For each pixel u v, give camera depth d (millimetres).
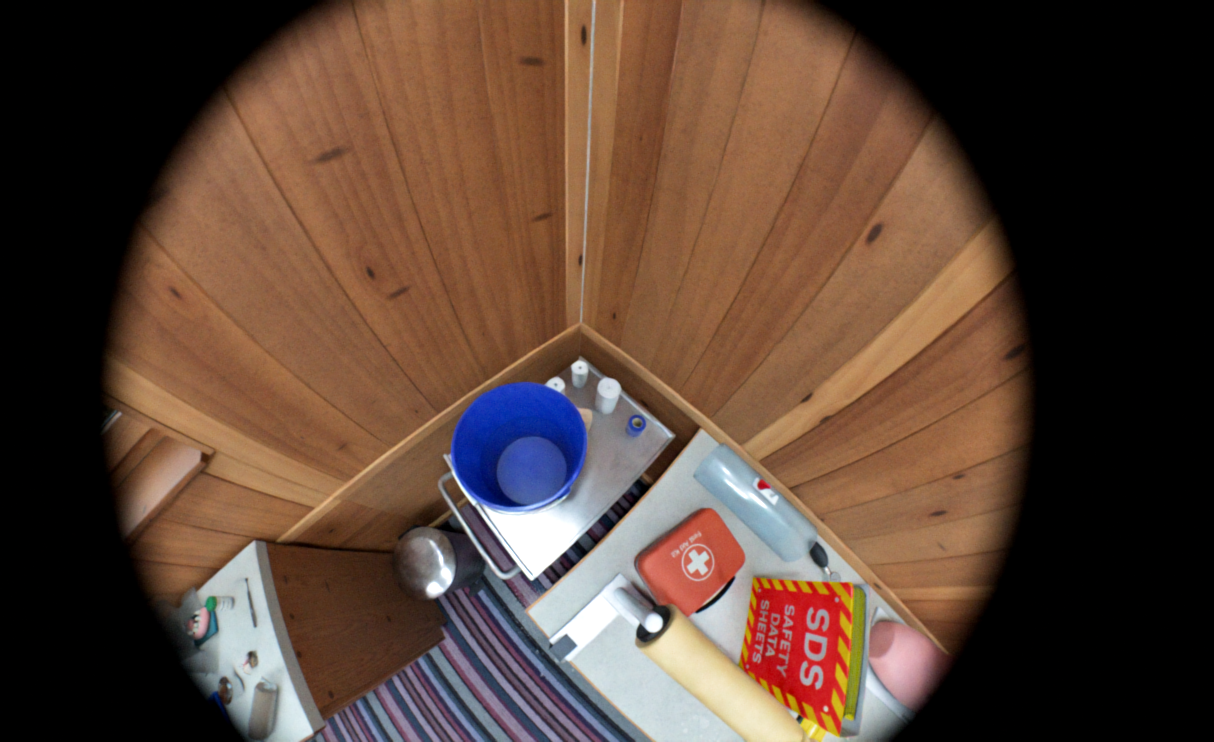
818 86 151
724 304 498
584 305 903
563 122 399
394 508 871
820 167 219
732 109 249
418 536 856
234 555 388
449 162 337
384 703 707
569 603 519
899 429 297
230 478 326
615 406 842
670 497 659
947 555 245
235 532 374
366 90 184
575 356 1138
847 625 231
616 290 736
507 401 608
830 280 302
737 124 261
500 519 647
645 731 341
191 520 267
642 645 295
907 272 199
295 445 432
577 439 561
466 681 828
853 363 333
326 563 614
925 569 296
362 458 616
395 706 708
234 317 233
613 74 318
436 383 669
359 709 662
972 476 190
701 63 223
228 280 203
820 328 358
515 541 616
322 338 372
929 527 278
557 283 751
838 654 217
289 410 386
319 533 626
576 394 869
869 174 175
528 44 246
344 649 438
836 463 446
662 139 363
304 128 168
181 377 195
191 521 268
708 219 410
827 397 406
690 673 250
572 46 278
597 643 466
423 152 298
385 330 466
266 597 345
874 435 346
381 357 496
